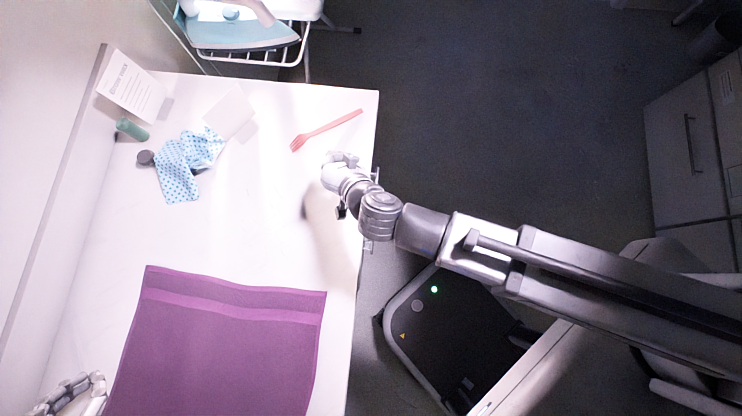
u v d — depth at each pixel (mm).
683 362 335
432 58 1822
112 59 631
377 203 426
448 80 1790
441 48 1837
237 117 699
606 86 1776
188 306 653
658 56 1818
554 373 443
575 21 1875
